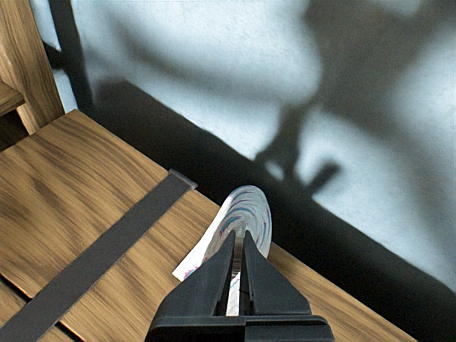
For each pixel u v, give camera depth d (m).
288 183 0.498
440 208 0.375
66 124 0.440
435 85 0.287
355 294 0.623
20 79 0.471
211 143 0.537
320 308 0.380
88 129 0.444
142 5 0.410
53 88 0.534
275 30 0.334
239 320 0.123
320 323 0.126
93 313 0.326
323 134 0.394
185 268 0.367
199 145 0.561
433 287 0.481
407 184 0.378
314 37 0.317
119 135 0.707
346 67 0.320
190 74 0.450
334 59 0.321
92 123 0.451
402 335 0.384
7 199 0.368
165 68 0.470
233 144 0.506
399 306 0.567
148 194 0.408
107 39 0.497
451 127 0.305
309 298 0.384
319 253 0.591
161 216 0.396
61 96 0.731
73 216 0.374
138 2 0.410
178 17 0.392
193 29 0.392
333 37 0.307
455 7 0.242
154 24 0.422
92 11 0.471
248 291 0.145
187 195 0.422
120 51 0.500
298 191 0.499
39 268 0.337
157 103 0.542
